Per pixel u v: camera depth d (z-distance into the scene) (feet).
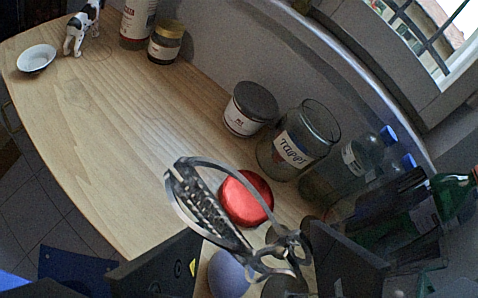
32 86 0.850
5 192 2.151
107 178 0.862
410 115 1.190
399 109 1.062
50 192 2.661
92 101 1.013
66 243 2.425
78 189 0.769
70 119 0.900
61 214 2.607
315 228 0.318
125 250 0.743
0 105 2.643
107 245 2.757
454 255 0.706
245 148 1.333
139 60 1.336
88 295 2.025
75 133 0.882
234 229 0.438
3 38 2.802
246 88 1.257
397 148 1.098
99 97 1.047
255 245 1.015
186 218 0.294
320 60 1.096
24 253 1.928
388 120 0.955
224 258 0.755
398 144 1.082
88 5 0.992
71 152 0.829
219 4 1.178
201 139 1.219
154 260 0.181
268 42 1.192
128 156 0.966
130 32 1.216
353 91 1.089
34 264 1.946
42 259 2.046
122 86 1.159
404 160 0.885
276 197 1.237
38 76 0.897
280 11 0.943
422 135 1.198
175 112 1.237
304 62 1.154
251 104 1.192
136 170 0.950
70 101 0.944
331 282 0.215
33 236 2.158
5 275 0.477
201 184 0.376
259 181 1.175
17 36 0.911
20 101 0.773
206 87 1.478
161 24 1.192
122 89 1.148
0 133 2.090
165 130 1.141
